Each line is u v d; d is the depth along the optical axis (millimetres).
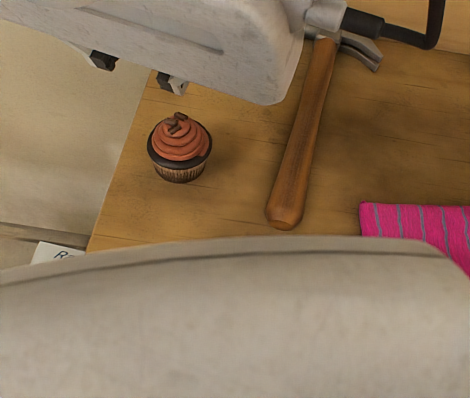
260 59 164
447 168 466
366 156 462
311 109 458
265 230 397
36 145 940
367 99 512
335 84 521
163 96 476
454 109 521
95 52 251
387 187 442
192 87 489
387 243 53
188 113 467
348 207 422
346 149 464
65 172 1023
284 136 464
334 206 421
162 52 189
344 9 145
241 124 467
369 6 540
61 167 1006
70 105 812
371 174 449
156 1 151
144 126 449
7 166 1031
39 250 1122
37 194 1136
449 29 554
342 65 542
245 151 446
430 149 479
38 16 200
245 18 143
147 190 406
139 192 404
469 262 391
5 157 997
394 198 435
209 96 485
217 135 454
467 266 389
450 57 578
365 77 534
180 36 175
